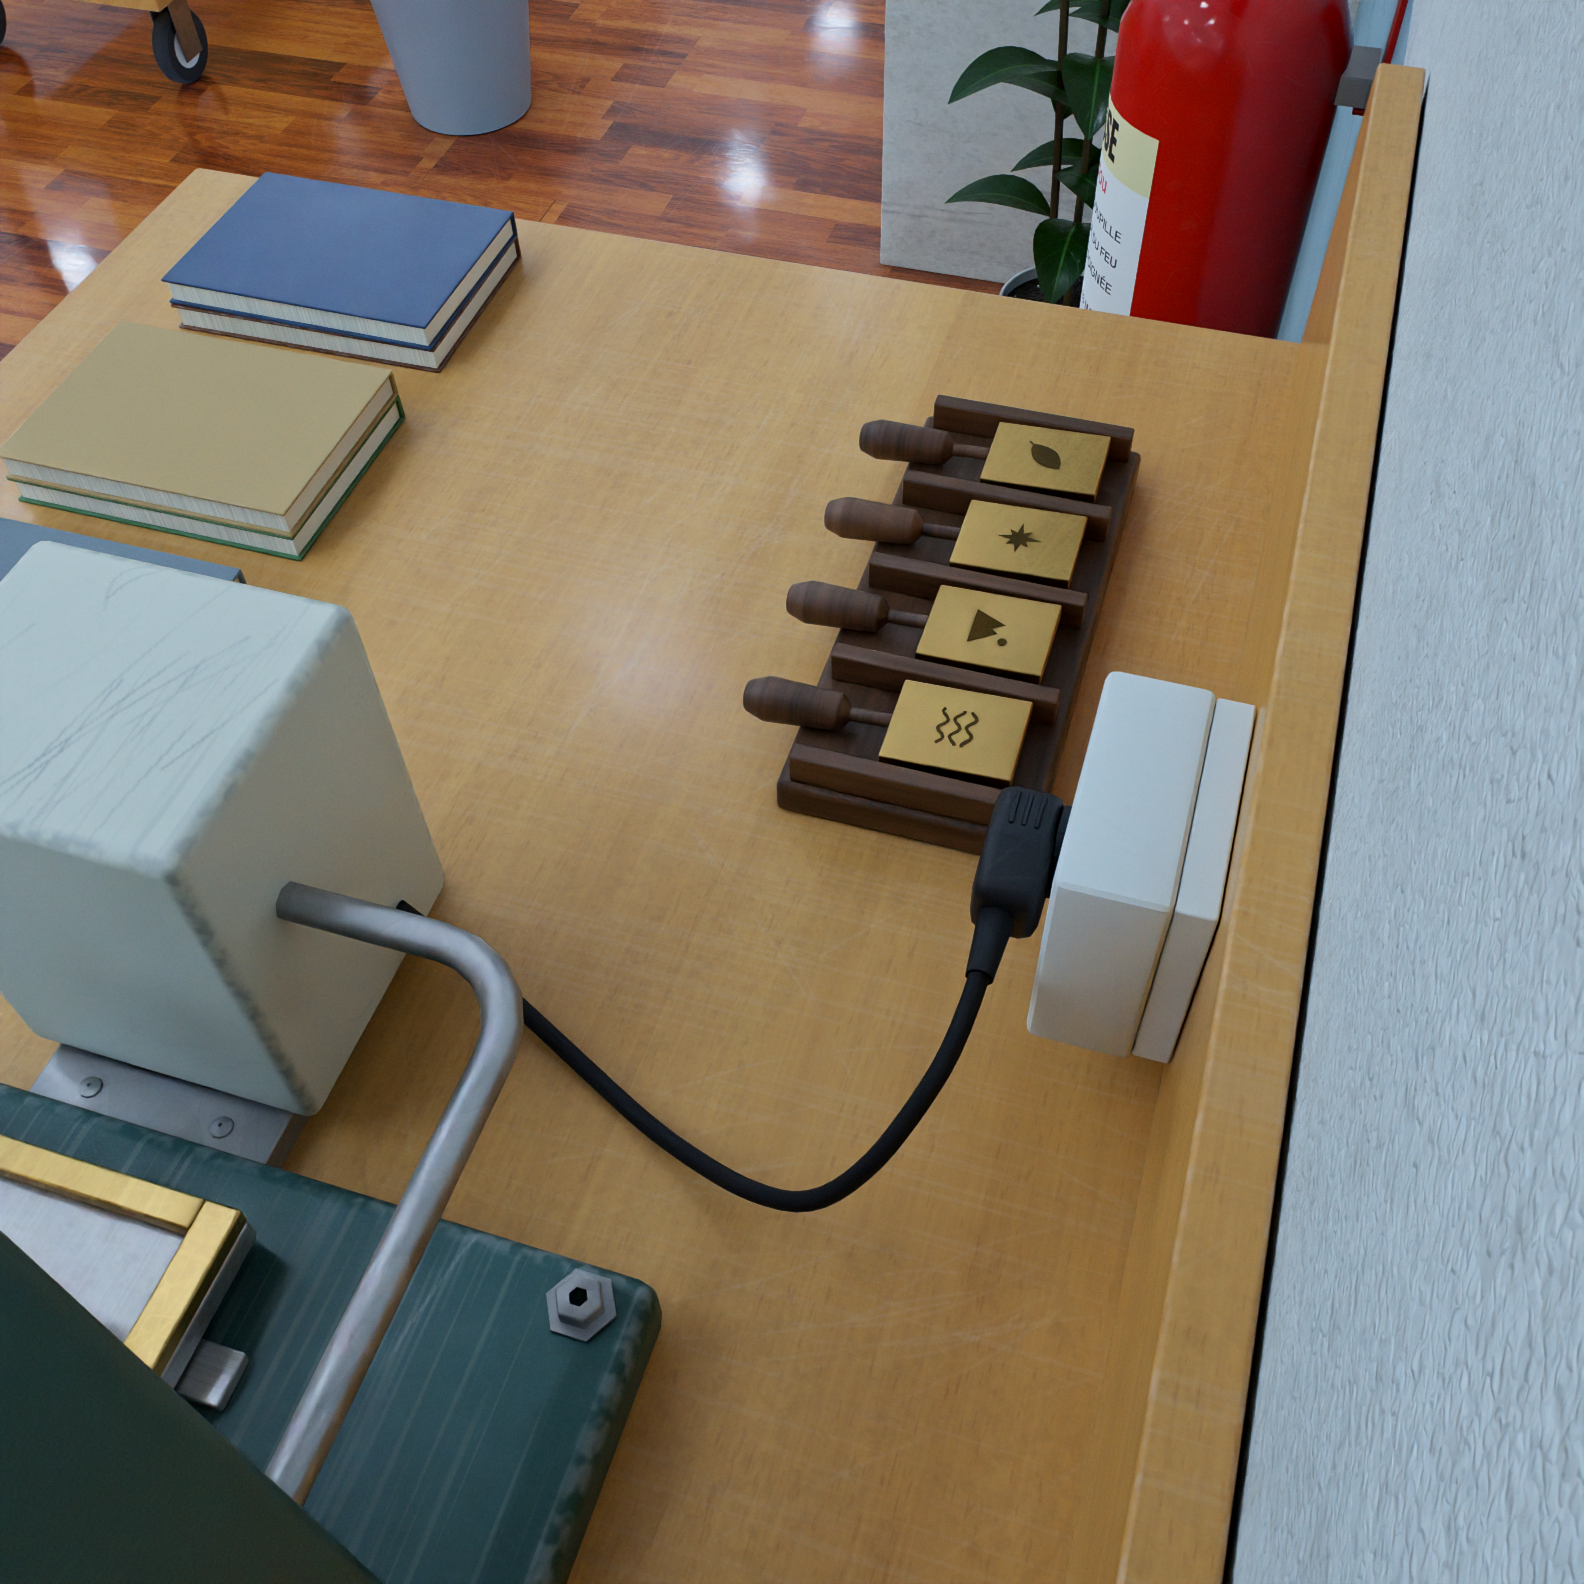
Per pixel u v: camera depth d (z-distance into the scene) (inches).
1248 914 15.51
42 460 27.28
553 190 99.77
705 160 101.52
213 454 27.26
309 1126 20.41
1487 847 9.26
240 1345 17.54
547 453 28.74
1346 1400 9.54
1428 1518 7.32
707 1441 17.82
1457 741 10.86
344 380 28.46
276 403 28.10
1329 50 37.06
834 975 21.62
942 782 22.18
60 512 28.08
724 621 25.93
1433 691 12.24
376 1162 20.07
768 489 27.96
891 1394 18.09
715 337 30.80
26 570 18.28
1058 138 72.75
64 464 27.19
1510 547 10.61
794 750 22.62
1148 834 17.23
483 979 16.89
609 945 22.03
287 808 17.40
